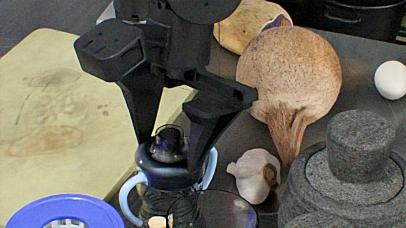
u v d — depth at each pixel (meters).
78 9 1.295
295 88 0.990
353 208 0.836
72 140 1.016
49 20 1.267
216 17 0.703
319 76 0.997
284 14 1.191
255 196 0.936
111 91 1.099
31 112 1.059
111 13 1.257
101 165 0.980
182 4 0.694
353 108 1.105
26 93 1.091
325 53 1.010
